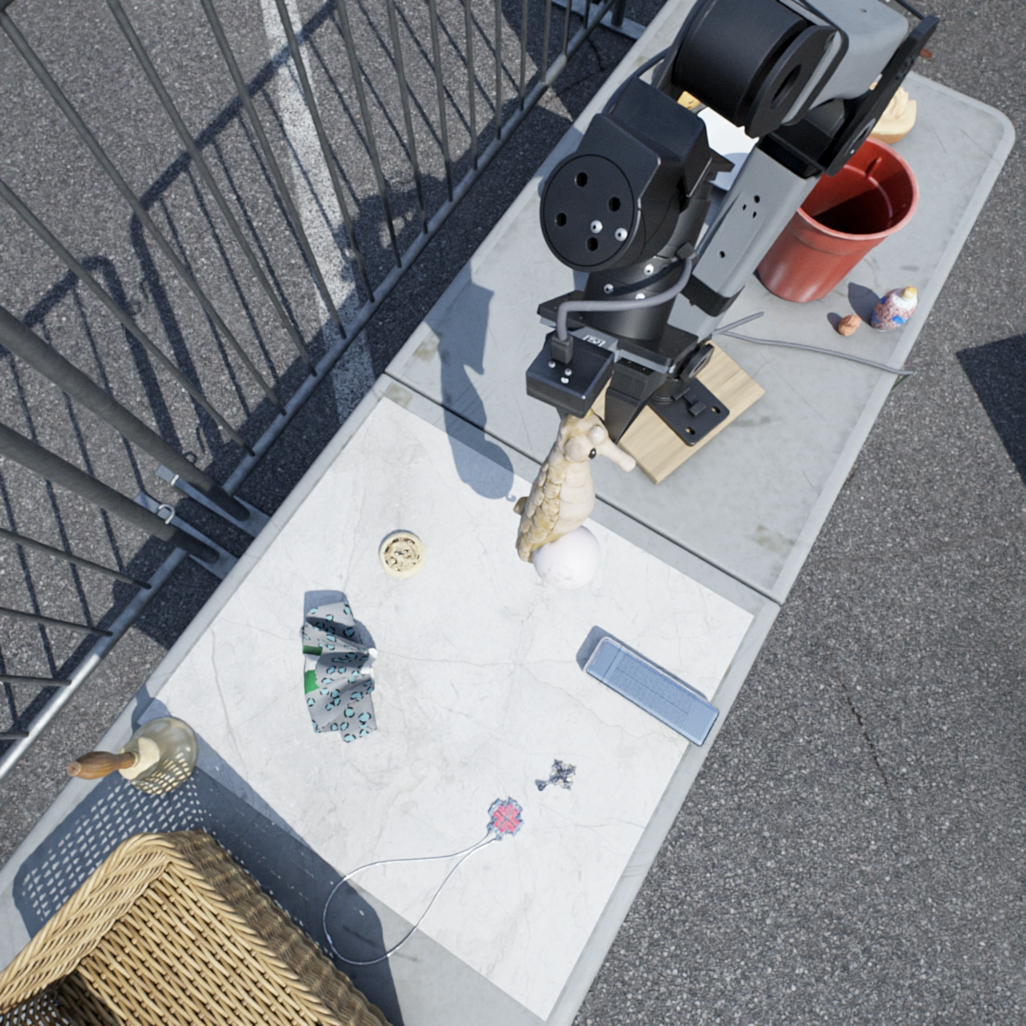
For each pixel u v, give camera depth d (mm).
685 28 360
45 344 888
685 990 1328
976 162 1025
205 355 1745
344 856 729
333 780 752
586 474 539
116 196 1893
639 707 757
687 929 1360
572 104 2011
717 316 701
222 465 1653
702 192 401
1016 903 1380
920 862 1402
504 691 782
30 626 1531
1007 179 1942
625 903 719
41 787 1429
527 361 914
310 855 729
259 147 1951
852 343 928
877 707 1495
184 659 791
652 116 342
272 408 1701
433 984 694
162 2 2120
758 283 956
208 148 1948
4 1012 620
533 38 2089
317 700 764
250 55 2057
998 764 1461
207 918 706
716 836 1413
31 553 1582
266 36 2081
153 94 2007
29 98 1997
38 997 662
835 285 919
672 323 729
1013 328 1792
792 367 916
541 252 968
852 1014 1319
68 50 2055
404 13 2116
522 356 917
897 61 485
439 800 746
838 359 920
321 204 1892
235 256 1837
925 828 1421
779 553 837
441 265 1835
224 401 1706
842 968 1342
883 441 1690
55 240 832
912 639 1541
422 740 765
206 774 753
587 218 351
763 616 813
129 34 783
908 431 1699
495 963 700
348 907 715
